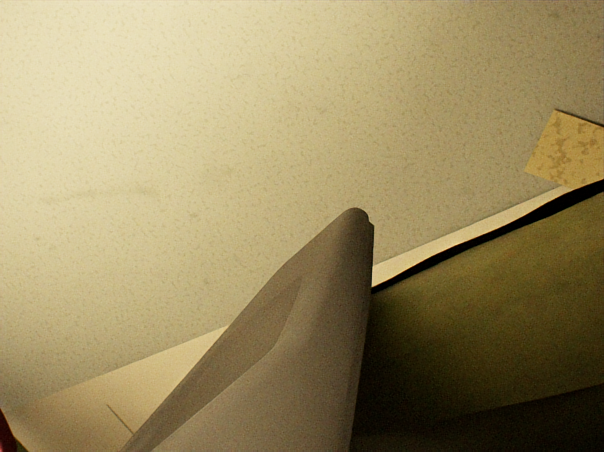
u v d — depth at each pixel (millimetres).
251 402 83
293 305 104
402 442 103
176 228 267
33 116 257
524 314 96
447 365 101
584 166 242
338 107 244
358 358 99
